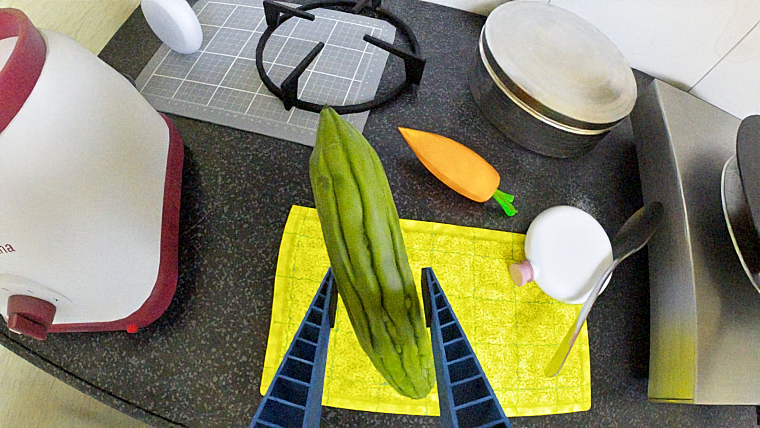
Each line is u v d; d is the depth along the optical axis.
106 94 0.220
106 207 0.208
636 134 0.388
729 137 0.339
